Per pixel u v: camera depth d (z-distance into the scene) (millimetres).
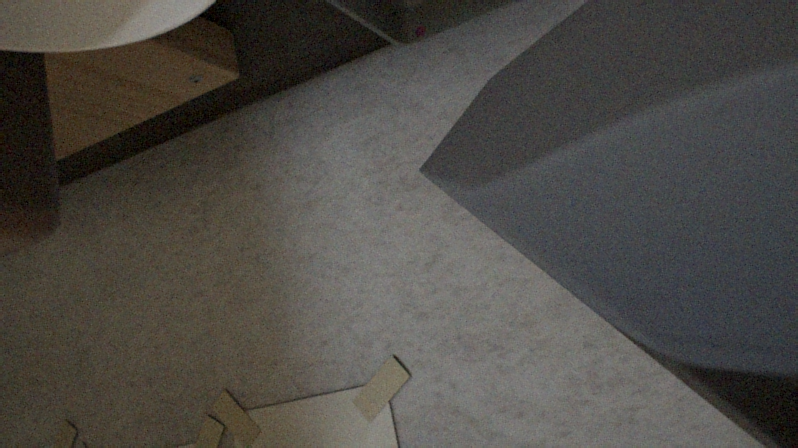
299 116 497
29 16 174
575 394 393
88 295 573
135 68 360
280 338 485
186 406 517
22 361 601
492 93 60
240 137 519
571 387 395
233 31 405
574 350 396
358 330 459
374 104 470
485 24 440
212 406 506
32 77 218
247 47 427
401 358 443
